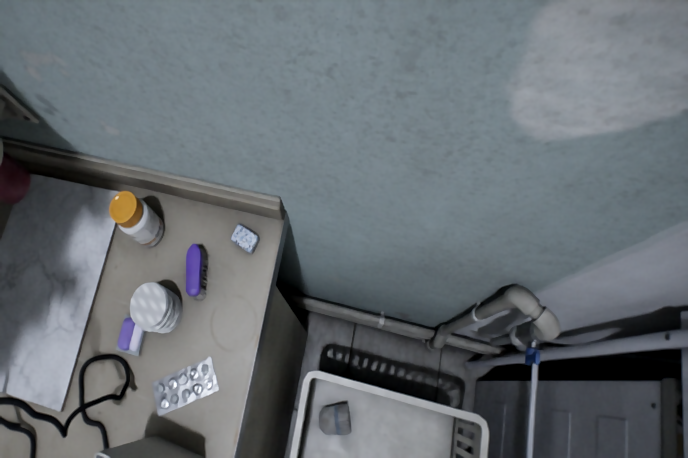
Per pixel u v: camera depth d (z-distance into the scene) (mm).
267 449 945
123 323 606
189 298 620
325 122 388
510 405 1043
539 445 865
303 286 1170
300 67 327
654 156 308
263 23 294
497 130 331
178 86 399
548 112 297
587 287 591
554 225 448
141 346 609
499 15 237
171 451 526
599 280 556
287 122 406
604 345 644
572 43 241
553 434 815
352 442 1089
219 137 475
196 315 612
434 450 1061
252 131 442
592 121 293
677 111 265
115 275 644
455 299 850
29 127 609
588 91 270
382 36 276
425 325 1214
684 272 467
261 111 401
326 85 339
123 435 579
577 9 221
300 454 1097
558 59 254
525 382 980
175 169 606
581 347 706
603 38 233
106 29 348
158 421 578
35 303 640
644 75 247
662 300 559
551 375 1325
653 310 603
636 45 231
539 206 420
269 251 624
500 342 791
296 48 308
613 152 316
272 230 632
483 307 756
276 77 347
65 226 669
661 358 698
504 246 537
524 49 254
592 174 348
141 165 629
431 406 859
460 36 258
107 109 486
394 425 1088
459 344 1145
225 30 311
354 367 1404
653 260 461
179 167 594
